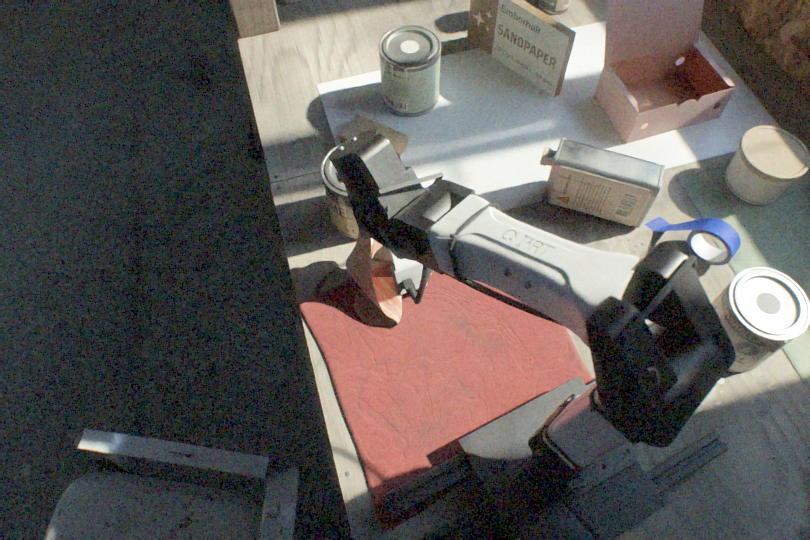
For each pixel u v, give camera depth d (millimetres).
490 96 1193
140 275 2164
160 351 2016
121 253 2213
